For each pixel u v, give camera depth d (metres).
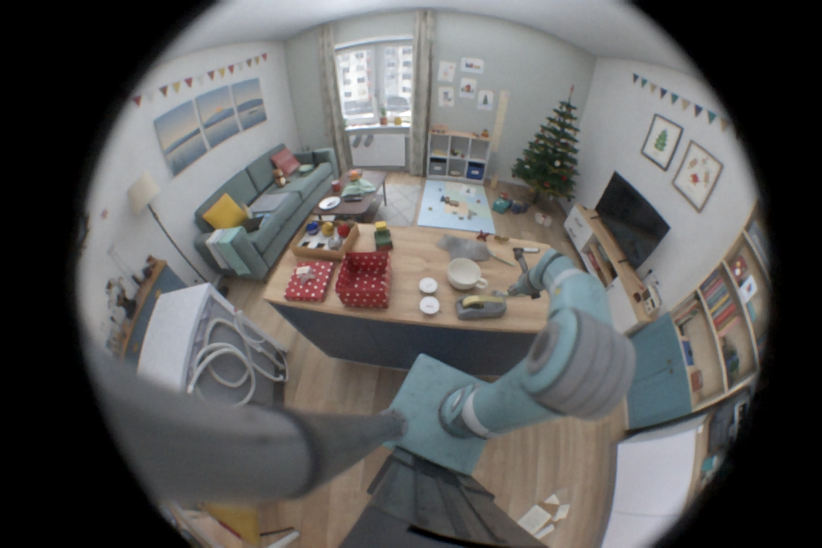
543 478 0.812
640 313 1.039
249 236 1.452
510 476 0.859
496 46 1.365
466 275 0.704
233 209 1.454
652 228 0.982
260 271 1.521
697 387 0.353
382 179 2.000
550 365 0.125
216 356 0.569
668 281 0.928
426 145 2.725
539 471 0.850
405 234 0.842
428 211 2.382
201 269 1.379
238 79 0.924
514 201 2.461
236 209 1.492
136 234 0.483
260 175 1.845
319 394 1.161
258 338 0.985
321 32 1.103
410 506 0.147
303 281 0.647
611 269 1.503
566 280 0.193
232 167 1.515
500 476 0.867
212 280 1.554
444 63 1.696
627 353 0.102
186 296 0.569
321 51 1.361
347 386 1.215
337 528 0.588
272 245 1.661
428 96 2.088
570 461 0.850
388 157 2.876
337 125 2.350
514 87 1.815
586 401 0.105
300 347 1.350
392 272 0.717
